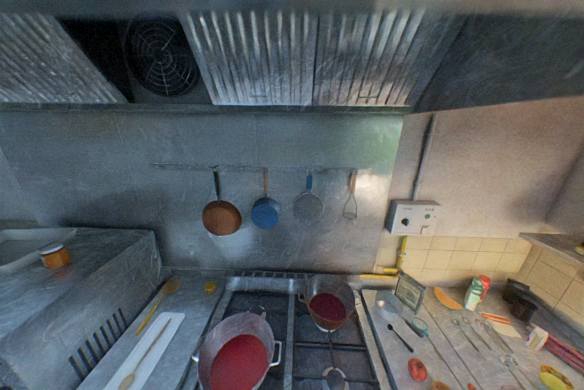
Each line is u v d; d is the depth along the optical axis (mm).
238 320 887
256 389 683
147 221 1181
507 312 1073
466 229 1095
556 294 997
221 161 1028
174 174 1066
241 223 1152
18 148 1060
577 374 806
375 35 603
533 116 884
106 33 843
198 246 1226
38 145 1048
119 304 936
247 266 1261
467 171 984
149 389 742
